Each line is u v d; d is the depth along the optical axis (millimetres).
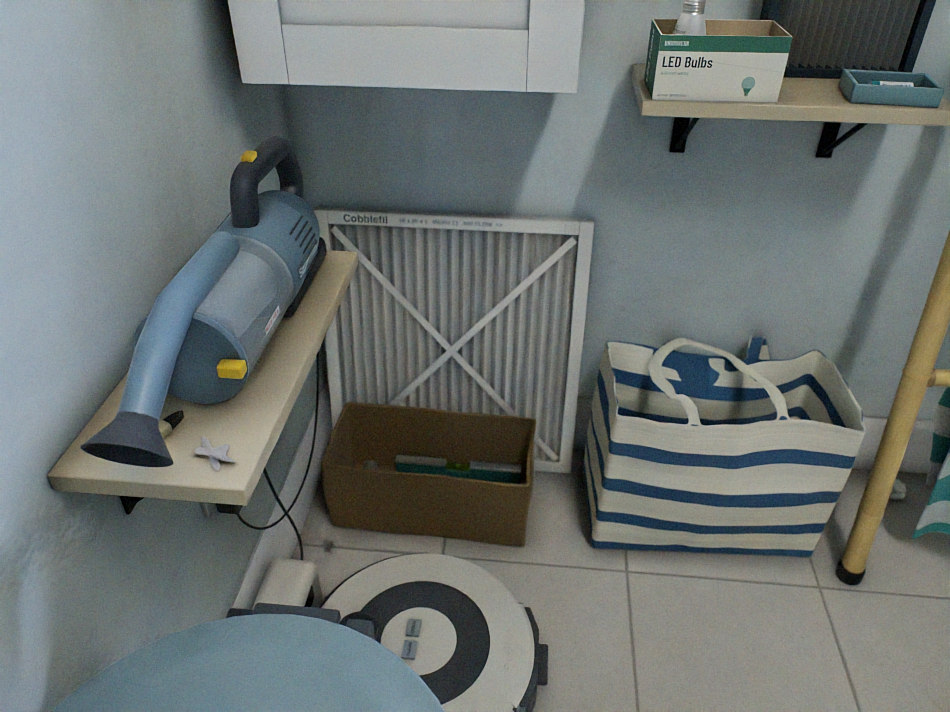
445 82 864
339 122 1139
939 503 1163
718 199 1148
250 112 1001
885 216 1137
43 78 588
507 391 1339
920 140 1066
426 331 1305
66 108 618
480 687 969
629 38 1027
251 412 683
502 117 1108
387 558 1154
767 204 1145
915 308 1222
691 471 1116
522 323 1275
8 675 589
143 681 542
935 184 1101
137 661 562
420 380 1338
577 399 1400
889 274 1192
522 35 825
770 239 1178
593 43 1035
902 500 1348
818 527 1191
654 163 1126
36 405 603
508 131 1120
